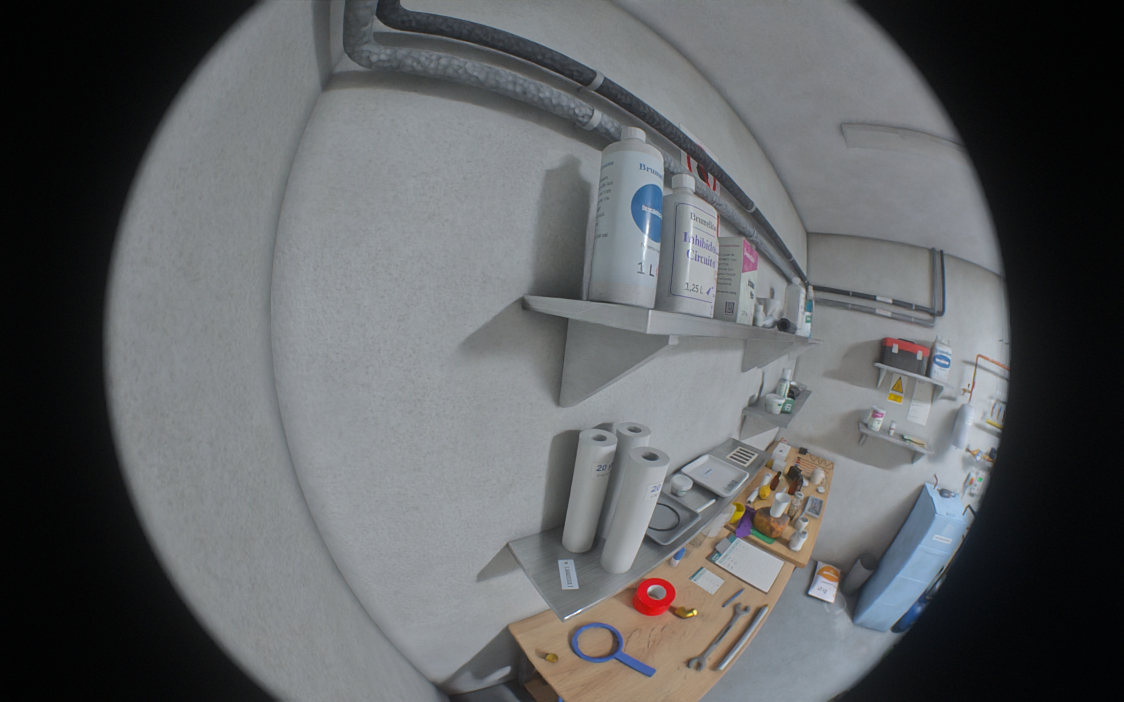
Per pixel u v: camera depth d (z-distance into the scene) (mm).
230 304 122
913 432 702
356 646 162
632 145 284
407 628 357
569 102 302
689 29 366
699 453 827
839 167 646
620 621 548
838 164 632
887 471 843
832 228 1244
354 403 289
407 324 313
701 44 411
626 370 335
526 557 424
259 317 182
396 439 325
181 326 56
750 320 539
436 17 166
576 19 311
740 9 210
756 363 841
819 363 1500
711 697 392
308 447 255
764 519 842
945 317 482
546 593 344
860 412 1161
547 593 345
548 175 372
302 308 236
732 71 476
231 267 116
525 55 262
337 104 189
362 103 208
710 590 619
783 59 311
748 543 809
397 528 337
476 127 299
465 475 389
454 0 193
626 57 394
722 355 771
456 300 341
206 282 82
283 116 115
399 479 333
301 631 76
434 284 322
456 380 360
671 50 461
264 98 69
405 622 354
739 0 178
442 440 362
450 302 337
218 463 83
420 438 344
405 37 193
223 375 111
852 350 1259
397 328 307
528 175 356
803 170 836
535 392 430
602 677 348
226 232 97
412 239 296
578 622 550
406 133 255
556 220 394
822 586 806
